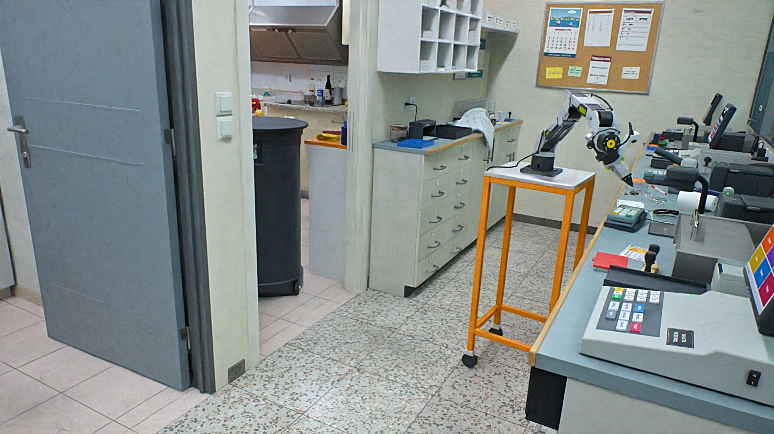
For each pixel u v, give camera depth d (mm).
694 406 843
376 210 3174
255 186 2905
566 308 1124
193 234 2050
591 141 1732
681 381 881
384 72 3054
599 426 930
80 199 2234
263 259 3040
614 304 1045
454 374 2469
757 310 827
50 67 2108
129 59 1904
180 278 2132
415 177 2996
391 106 3201
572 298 1172
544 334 1013
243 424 2083
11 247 2950
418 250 3106
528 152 4648
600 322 984
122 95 1966
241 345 2368
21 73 2199
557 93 4416
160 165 1969
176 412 2135
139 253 2149
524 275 3635
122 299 2277
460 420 2158
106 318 2364
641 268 1362
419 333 2820
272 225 2995
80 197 2230
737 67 3795
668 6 3903
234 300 2274
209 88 1948
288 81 5627
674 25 3914
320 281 3405
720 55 3826
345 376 2419
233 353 2330
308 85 5562
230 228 2175
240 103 2083
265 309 3009
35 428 2015
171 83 1913
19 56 2177
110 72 1964
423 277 3253
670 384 871
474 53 3633
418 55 2831
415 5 2772
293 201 3048
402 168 3021
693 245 1264
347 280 3278
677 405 855
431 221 3175
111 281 2280
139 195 2062
